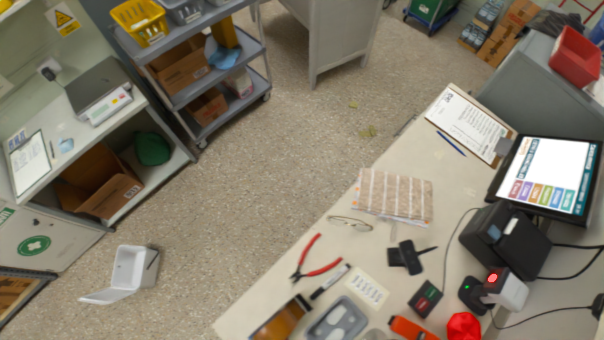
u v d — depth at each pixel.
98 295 1.081
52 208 1.061
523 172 0.703
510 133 0.875
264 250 1.535
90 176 1.438
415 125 0.873
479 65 2.318
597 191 0.578
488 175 0.800
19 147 0.982
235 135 1.875
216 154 1.803
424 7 2.246
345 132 1.914
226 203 1.653
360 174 0.774
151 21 0.974
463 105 0.920
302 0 1.975
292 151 1.831
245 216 1.621
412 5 2.327
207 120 1.696
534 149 0.738
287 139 1.872
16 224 0.942
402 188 0.755
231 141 1.852
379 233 0.711
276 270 0.661
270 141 1.861
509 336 0.520
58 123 1.052
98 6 1.143
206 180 1.716
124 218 1.578
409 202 0.736
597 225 0.504
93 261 1.446
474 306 0.616
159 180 1.609
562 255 0.555
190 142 1.840
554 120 0.779
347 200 0.750
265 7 2.579
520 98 0.834
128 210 1.603
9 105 0.942
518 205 0.639
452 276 0.663
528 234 0.578
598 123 0.659
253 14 2.371
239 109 1.785
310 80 1.963
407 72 2.214
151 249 1.471
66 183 1.437
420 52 2.344
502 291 0.474
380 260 0.680
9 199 0.863
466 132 0.866
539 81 0.742
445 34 2.499
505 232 0.581
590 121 0.678
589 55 0.722
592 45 0.696
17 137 1.012
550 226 0.677
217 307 1.385
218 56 1.500
